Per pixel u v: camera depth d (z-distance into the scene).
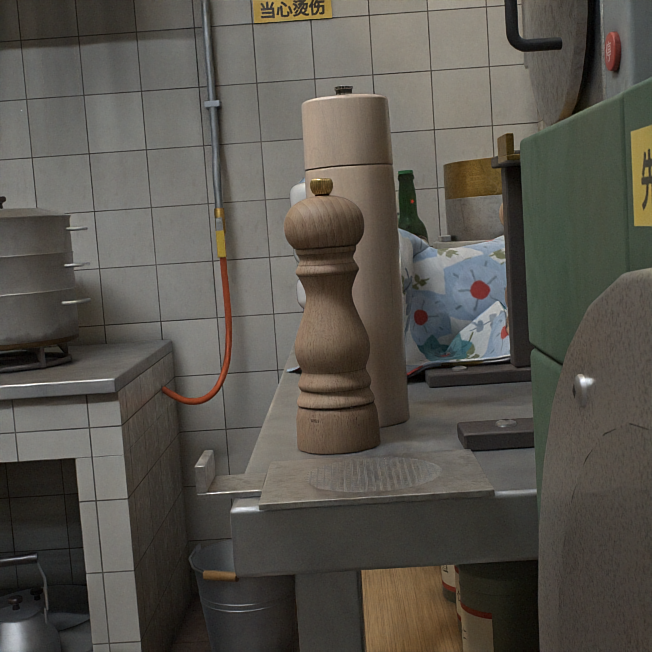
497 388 0.853
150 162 2.582
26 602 2.489
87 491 2.002
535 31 0.759
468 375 0.875
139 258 2.607
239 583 2.145
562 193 0.349
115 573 2.018
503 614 1.563
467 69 2.548
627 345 0.239
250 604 2.155
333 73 2.553
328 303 0.649
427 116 2.561
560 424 0.321
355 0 2.535
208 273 2.608
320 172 0.710
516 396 0.810
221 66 2.555
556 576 0.344
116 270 2.611
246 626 2.167
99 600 2.024
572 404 0.302
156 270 2.609
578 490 0.302
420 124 2.563
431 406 0.791
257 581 2.149
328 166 0.706
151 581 2.174
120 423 1.988
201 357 2.631
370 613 1.917
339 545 0.537
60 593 2.542
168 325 2.623
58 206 2.596
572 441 0.305
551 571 0.353
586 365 0.281
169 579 2.380
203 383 2.638
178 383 2.638
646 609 0.238
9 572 2.696
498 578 1.564
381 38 2.543
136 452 2.109
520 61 2.544
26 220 2.123
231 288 2.612
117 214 2.596
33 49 2.557
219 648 2.206
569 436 0.309
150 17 2.545
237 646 2.180
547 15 0.715
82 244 2.605
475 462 0.585
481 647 1.586
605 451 0.266
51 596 2.521
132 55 2.556
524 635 1.569
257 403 2.641
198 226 2.597
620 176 0.277
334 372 0.647
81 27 2.550
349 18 2.539
